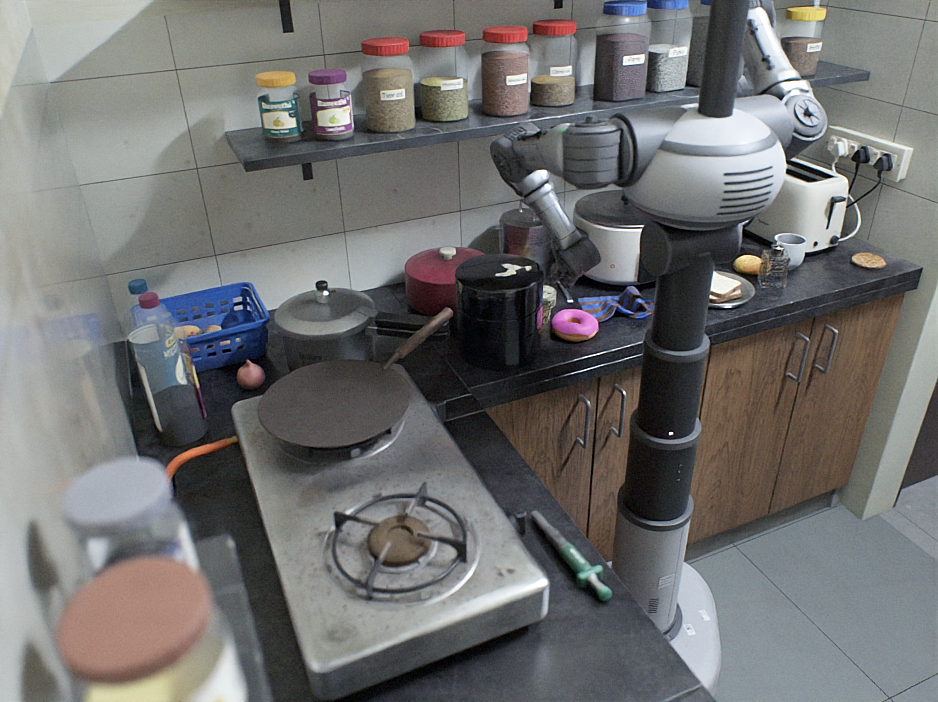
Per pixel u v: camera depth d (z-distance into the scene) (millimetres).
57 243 1019
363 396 1284
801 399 2044
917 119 1893
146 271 1683
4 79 911
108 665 415
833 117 2118
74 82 1463
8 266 671
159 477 533
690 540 2143
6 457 514
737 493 2129
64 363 839
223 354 1602
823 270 1949
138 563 478
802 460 2184
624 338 1683
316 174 1736
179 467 1341
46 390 704
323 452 1205
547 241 1874
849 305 1901
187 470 1335
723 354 1832
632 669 974
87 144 1521
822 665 1927
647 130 1134
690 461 1469
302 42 1594
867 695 1853
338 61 1641
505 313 1513
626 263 1827
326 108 1487
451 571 987
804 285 1880
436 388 1533
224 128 1611
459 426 1423
